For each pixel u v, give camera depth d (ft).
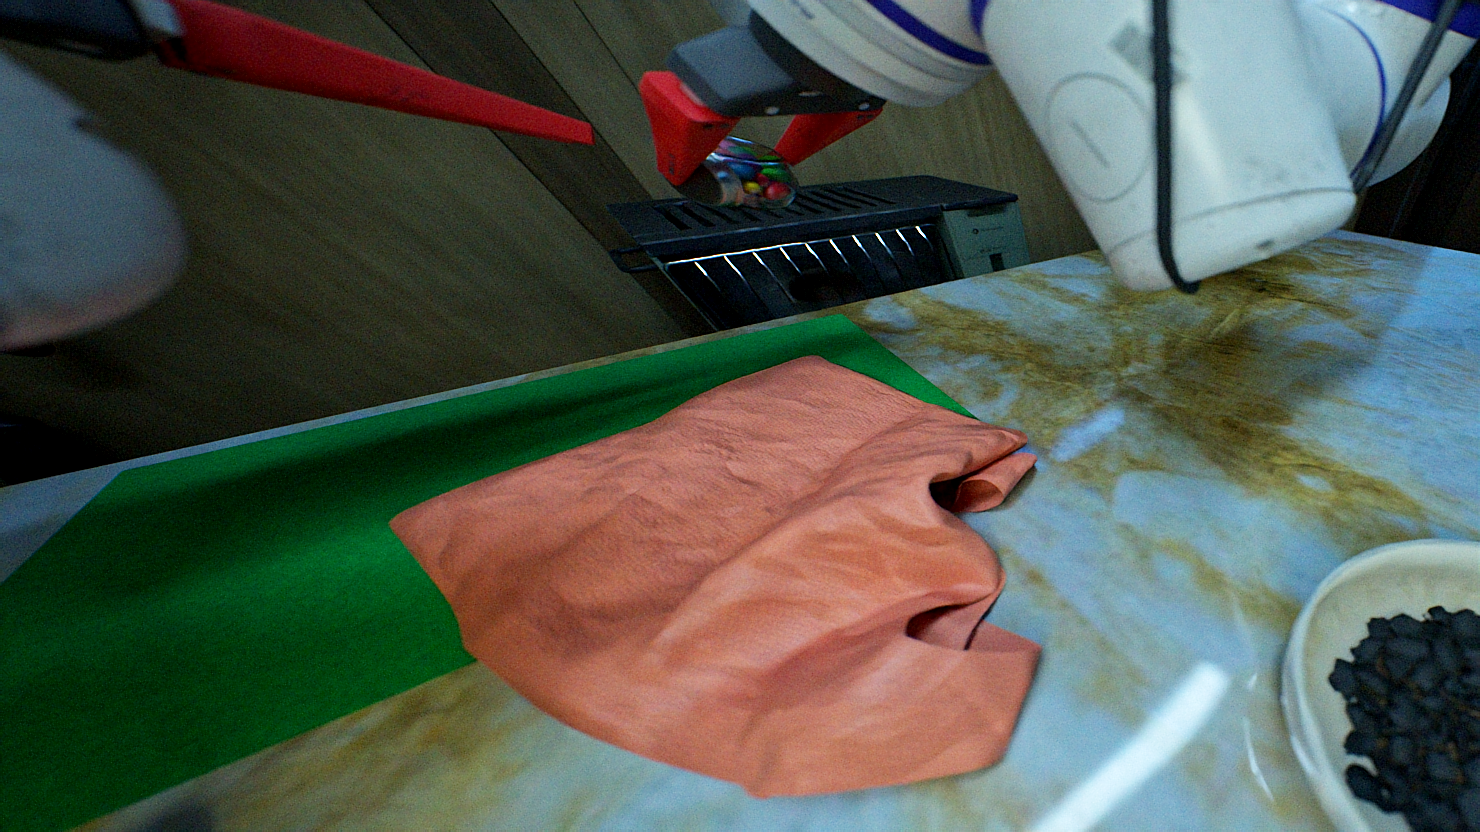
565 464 0.991
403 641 0.731
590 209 2.408
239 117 1.735
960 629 0.724
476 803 0.573
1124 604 0.798
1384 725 0.615
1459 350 1.578
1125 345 1.593
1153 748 0.625
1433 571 0.756
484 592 0.753
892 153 3.125
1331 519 0.958
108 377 1.869
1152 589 0.822
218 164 1.761
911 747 0.542
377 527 0.917
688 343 1.585
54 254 0.288
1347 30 0.583
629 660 0.648
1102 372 1.442
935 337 1.634
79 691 0.669
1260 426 1.218
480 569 0.780
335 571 0.835
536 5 1.982
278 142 1.808
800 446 1.090
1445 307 1.886
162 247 0.328
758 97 0.692
